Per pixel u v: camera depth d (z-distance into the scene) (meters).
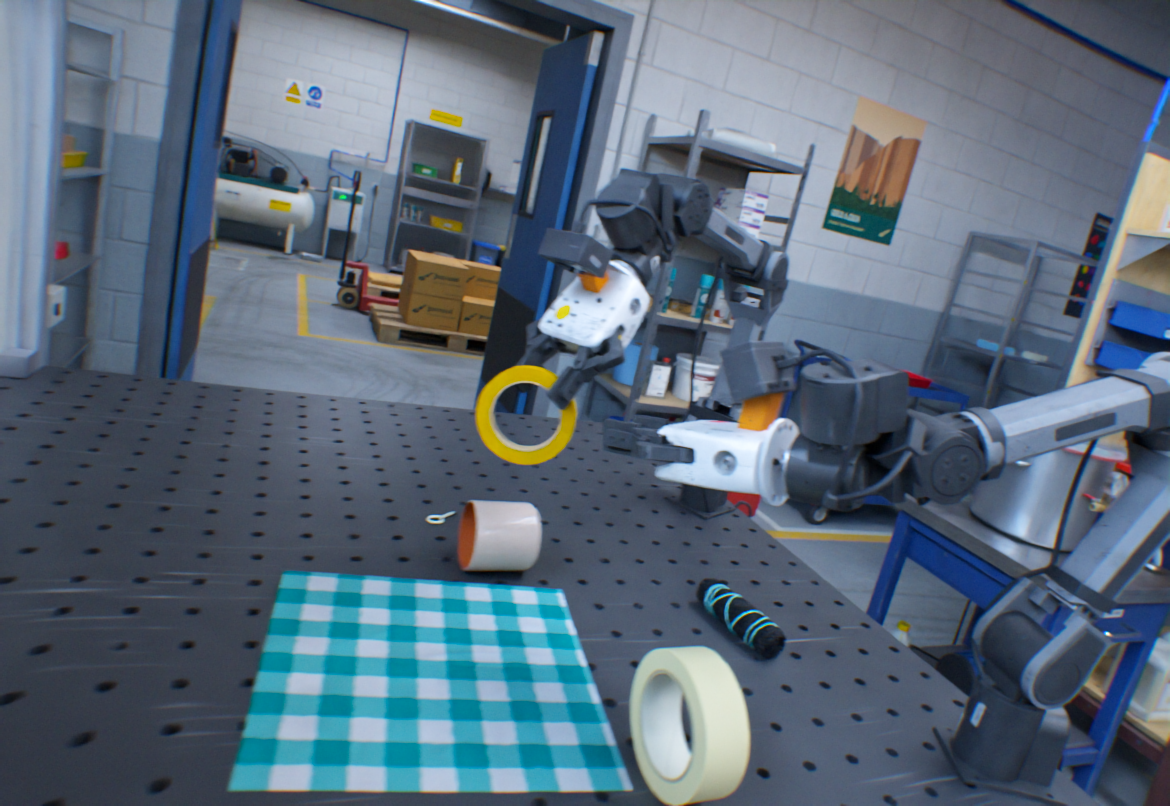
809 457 0.581
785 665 0.807
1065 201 4.593
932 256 4.292
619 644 0.772
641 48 3.285
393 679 0.637
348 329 5.712
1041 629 0.675
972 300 4.513
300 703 0.581
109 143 2.594
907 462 0.576
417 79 9.307
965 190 4.250
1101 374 0.658
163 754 0.500
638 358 3.456
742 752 0.538
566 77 3.571
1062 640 0.638
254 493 0.910
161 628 0.625
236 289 6.194
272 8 8.482
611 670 0.725
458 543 0.904
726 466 0.609
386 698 0.612
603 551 0.973
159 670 0.576
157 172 2.732
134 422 1.026
